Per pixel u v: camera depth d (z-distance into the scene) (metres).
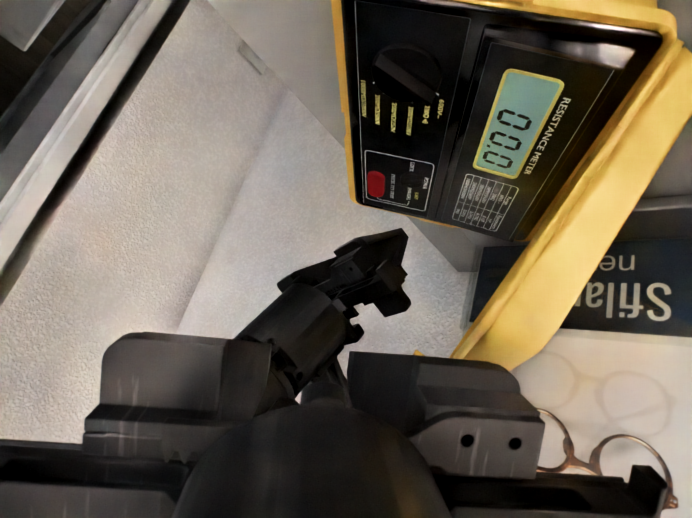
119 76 0.872
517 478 0.117
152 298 0.910
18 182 0.769
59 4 0.448
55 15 1.671
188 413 0.112
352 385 0.179
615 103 0.216
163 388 0.113
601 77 0.197
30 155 0.849
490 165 0.278
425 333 0.597
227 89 1.065
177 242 0.955
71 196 0.801
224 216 1.048
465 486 0.112
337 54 0.240
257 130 1.131
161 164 0.933
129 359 0.111
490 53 0.206
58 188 0.873
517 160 0.266
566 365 0.395
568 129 0.229
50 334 0.770
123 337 0.111
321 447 0.078
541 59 0.200
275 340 0.283
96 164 0.835
